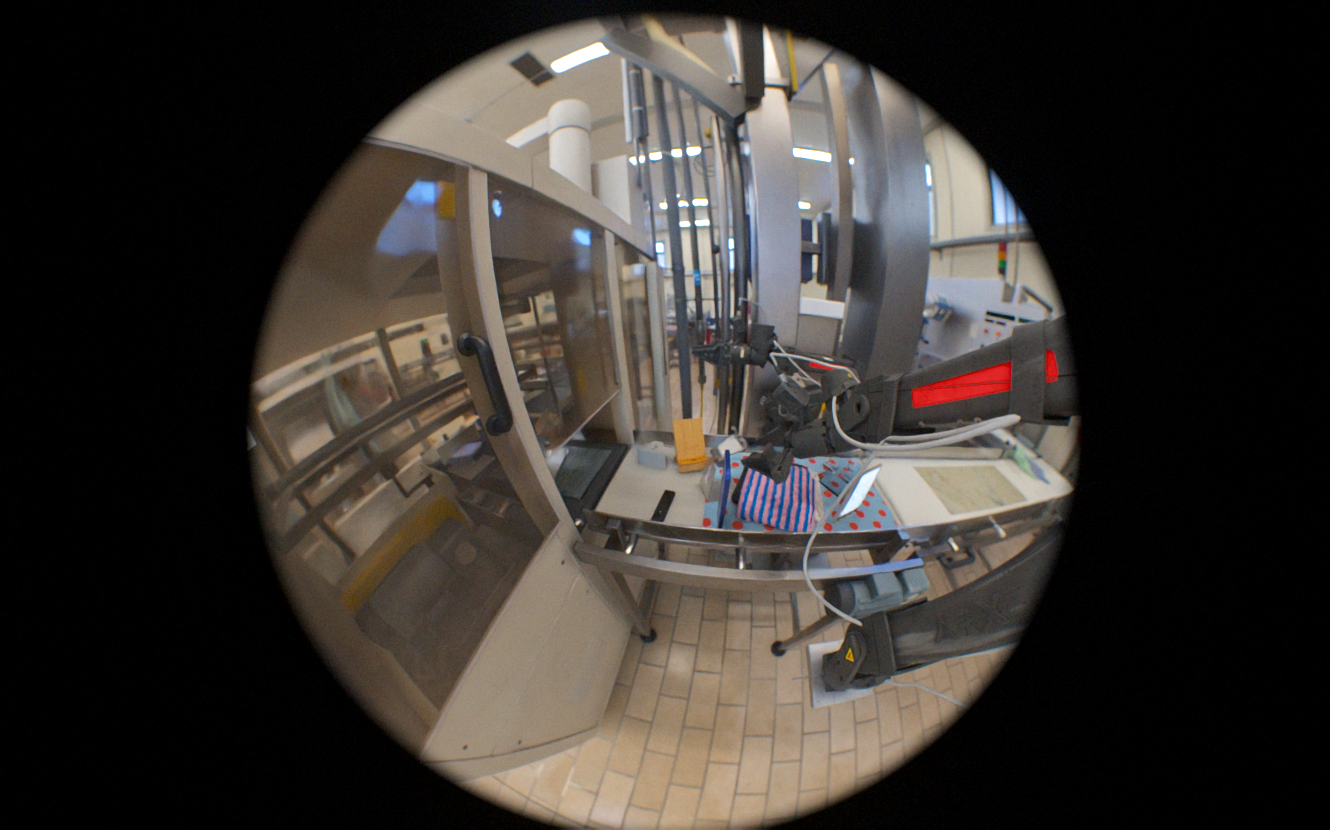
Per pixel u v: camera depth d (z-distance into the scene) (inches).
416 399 17.64
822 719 14.01
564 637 13.70
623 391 25.46
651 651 29.95
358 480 8.40
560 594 14.06
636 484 21.42
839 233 17.47
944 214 42.19
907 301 15.28
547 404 42.03
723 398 30.59
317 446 24.08
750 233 24.13
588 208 13.47
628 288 381.17
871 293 18.08
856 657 4.43
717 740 15.14
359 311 11.35
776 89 7.63
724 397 30.53
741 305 25.52
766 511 16.07
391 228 4.95
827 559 41.01
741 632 31.64
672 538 15.69
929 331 44.02
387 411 14.22
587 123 13.43
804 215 207.82
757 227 18.39
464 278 6.54
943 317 33.96
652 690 23.57
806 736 12.38
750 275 27.30
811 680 6.07
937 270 64.65
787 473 11.97
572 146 14.40
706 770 10.79
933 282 37.01
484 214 6.21
